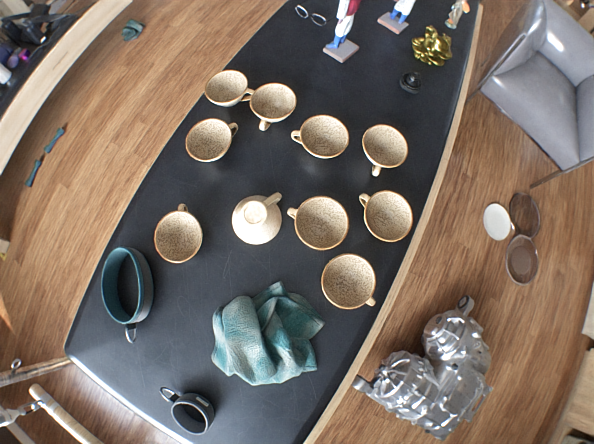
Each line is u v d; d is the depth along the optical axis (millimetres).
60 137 1400
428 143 689
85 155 1372
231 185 657
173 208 645
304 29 766
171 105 1432
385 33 772
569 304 1226
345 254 572
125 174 1347
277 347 521
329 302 608
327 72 729
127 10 1642
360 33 768
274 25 769
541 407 1097
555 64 1023
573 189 1383
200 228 578
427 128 699
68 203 1312
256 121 692
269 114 691
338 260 584
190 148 627
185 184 657
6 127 967
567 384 1118
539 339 1188
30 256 1245
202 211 644
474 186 1361
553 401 1100
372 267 568
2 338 1130
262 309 569
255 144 679
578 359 1149
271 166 668
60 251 1257
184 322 593
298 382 571
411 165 675
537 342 1185
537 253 1265
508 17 1730
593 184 1400
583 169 1421
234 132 658
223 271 618
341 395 624
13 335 1140
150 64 1502
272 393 564
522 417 1091
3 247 1205
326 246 584
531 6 804
